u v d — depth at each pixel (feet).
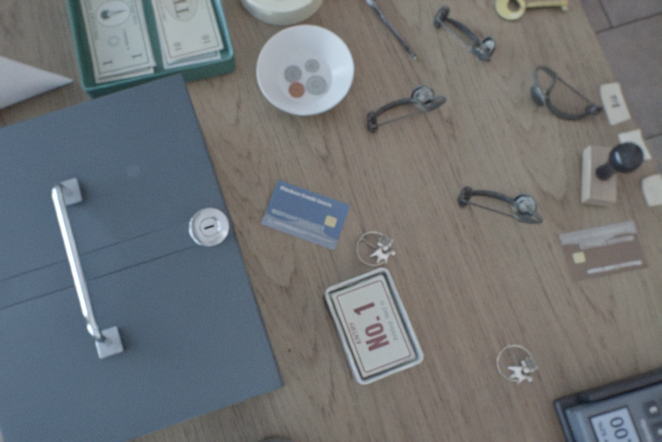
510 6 2.032
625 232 1.865
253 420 1.741
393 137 1.930
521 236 1.861
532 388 1.763
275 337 1.792
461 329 1.799
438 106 1.851
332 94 1.909
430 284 1.828
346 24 2.015
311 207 1.875
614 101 1.958
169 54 1.957
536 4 2.008
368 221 1.870
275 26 2.013
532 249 1.853
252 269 1.836
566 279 1.833
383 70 1.980
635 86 4.671
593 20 4.792
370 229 1.864
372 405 1.751
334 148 1.921
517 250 1.852
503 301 1.818
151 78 1.883
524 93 1.964
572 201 1.886
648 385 1.697
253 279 1.830
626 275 1.836
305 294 1.820
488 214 1.876
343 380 1.766
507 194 1.890
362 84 1.969
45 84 1.904
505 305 1.815
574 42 2.004
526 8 2.017
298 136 1.929
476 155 1.917
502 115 1.947
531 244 1.856
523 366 1.760
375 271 1.762
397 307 1.787
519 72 1.980
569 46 2.001
